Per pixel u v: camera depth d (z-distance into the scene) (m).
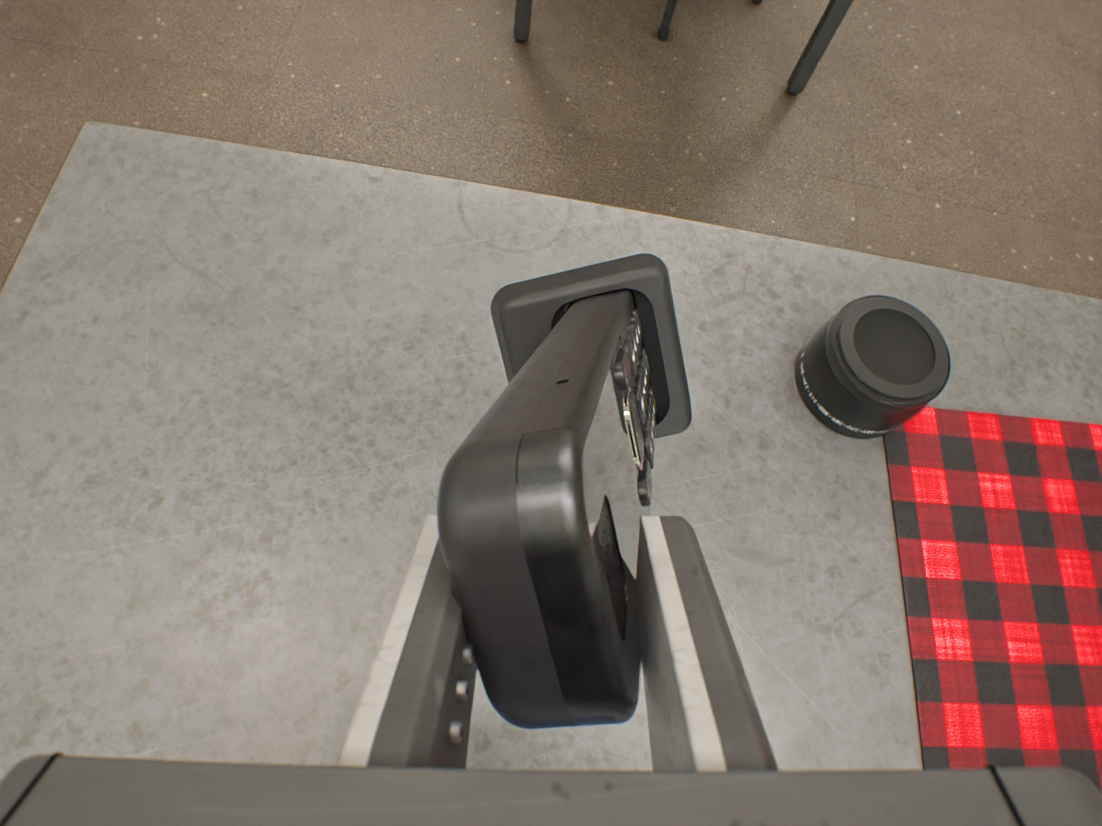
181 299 0.359
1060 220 1.433
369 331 0.364
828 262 0.415
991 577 0.352
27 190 1.182
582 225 0.404
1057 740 0.325
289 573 0.316
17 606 0.297
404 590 0.097
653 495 0.349
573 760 0.301
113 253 0.364
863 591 0.343
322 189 0.393
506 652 0.096
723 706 0.076
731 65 1.483
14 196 1.175
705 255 0.406
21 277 0.353
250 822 0.052
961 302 0.416
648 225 0.410
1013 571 0.354
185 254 0.369
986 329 0.411
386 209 0.393
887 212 1.381
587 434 0.101
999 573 0.353
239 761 0.286
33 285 0.352
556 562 0.089
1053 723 0.328
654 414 0.218
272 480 0.330
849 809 0.053
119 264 0.362
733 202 1.344
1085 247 1.414
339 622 0.311
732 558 0.342
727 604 0.333
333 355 0.357
